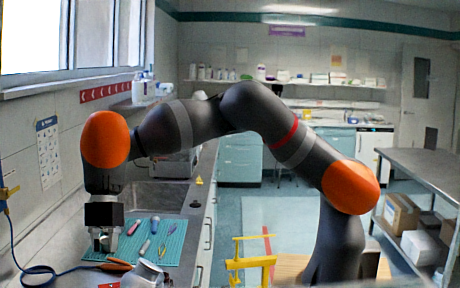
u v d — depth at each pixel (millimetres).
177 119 940
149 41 3605
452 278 2263
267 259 2469
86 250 1402
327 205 1203
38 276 1162
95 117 879
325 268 1160
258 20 5142
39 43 1586
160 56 3989
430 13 5075
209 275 2635
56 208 1556
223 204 4457
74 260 1312
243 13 5123
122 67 2902
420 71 5264
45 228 1422
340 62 5252
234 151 4903
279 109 1010
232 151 4903
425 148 3392
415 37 5160
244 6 5102
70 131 1744
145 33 3588
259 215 4141
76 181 1823
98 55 2437
